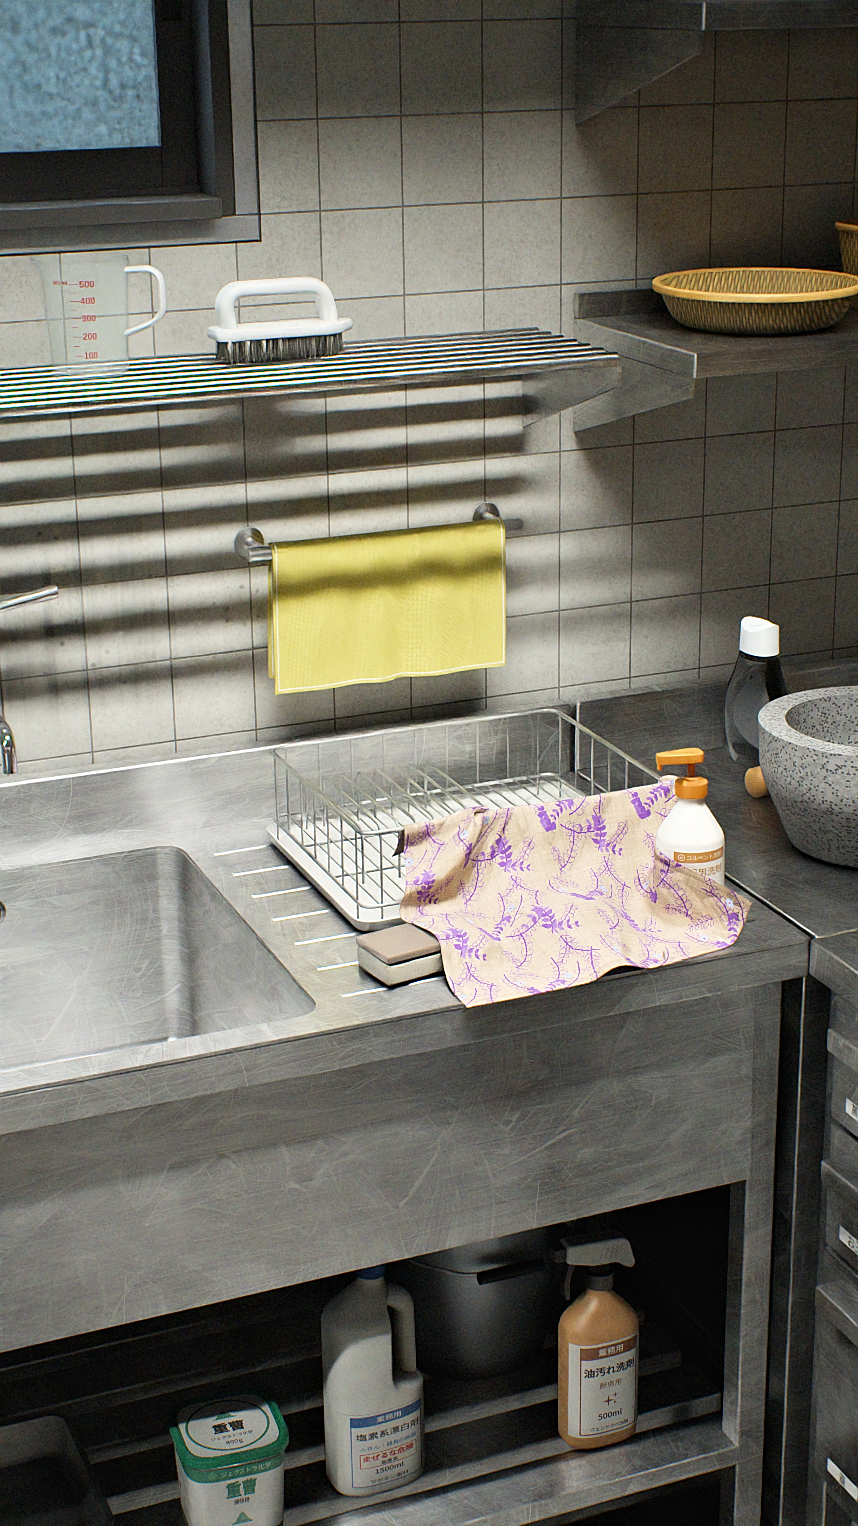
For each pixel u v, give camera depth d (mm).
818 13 2400
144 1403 2672
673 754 2358
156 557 2615
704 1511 2746
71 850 2636
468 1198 2325
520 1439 2597
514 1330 2692
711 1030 2381
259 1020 2434
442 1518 2467
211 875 2558
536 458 2764
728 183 2753
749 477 2887
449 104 2588
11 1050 2651
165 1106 2157
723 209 2760
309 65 2513
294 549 2601
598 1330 2529
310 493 2664
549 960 2311
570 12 2611
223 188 2516
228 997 2538
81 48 2478
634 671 2908
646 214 2723
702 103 2708
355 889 2503
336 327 2465
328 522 2684
